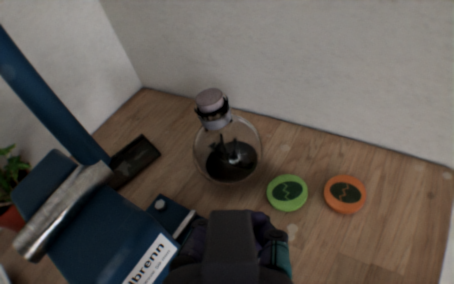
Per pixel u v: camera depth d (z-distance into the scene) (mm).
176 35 475
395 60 282
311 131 441
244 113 514
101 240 162
